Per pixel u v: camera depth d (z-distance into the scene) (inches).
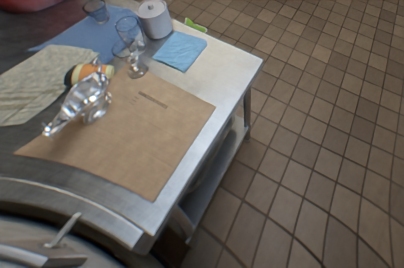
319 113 74.08
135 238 25.18
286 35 93.23
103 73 34.73
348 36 96.26
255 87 77.64
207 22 93.62
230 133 58.07
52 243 18.14
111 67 38.07
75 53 40.30
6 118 34.82
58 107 35.63
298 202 58.41
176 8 96.85
